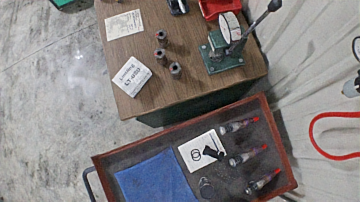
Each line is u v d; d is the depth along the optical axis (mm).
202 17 1060
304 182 1022
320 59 639
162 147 1083
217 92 1182
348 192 637
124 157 1085
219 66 992
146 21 1072
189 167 1053
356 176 576
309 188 966
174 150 1078
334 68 559
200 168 1061
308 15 612
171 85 1022
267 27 937
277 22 831
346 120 588
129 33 1065
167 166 1067
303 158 978
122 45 1061
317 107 742
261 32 1014
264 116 1079
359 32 422
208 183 870
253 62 1018
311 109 790
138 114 1016
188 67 1029
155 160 1073
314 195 930
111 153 1091
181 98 1012
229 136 1074
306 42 685
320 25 573
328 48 573
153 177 1063
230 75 1015
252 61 1019
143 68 961
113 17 1083
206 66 996
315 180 895
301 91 801
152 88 1024
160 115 1307
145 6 1085
